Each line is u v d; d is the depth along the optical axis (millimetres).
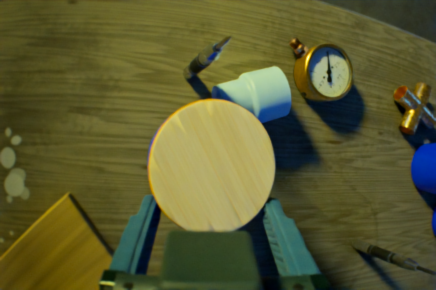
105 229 277
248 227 360
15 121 219
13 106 217
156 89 301
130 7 278
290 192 385
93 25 259
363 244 417
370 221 450
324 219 411
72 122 256
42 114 237
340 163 419
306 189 396
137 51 287
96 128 270
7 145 215
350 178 428
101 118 273
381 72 448
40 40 228
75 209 246
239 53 345
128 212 290
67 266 238
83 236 249
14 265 203
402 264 356
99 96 270
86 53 258
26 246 214
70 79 252
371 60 438
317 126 400
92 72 264
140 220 177
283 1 368
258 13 353
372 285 459
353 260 438
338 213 421
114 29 272
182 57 313
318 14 393
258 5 352
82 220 249
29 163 231
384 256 381
